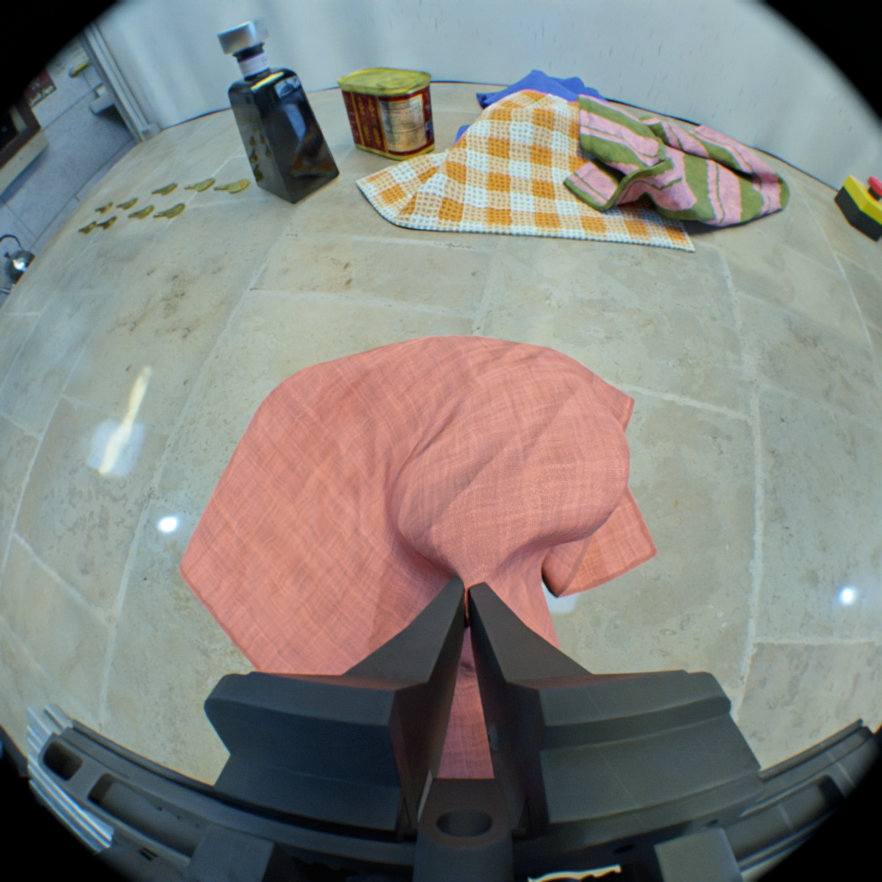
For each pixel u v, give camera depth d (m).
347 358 0.201
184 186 0.371
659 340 0.231
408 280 0.262
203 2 0.273
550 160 0.283
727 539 0.180
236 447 0.205
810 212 0.294
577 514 0.116
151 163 0.438
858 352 0.218
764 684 0.145
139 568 0.197
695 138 0.301
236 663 0.175
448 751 0.133
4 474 0.235
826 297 0.242
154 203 0.368
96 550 0.202
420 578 0.183
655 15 0.244
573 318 0.240
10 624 0.179
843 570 0.160
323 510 0.201
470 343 0.186
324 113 0.406
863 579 0.154
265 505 0.195
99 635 0.180
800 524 0.177
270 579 0.188
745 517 0.184
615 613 0.174
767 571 0.170
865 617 0.144
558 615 0.176
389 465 0.193
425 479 0.141
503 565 0.132
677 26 0.245
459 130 0.337
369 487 0.203
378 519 0.196
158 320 0.275
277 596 0.185
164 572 0.196
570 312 0.242
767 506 0.184
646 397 0.216
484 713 0.083
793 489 0.185
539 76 0.316
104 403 0.248
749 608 0.164
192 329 0.265
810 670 0.141
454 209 0.278
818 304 0.239
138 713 0.160
